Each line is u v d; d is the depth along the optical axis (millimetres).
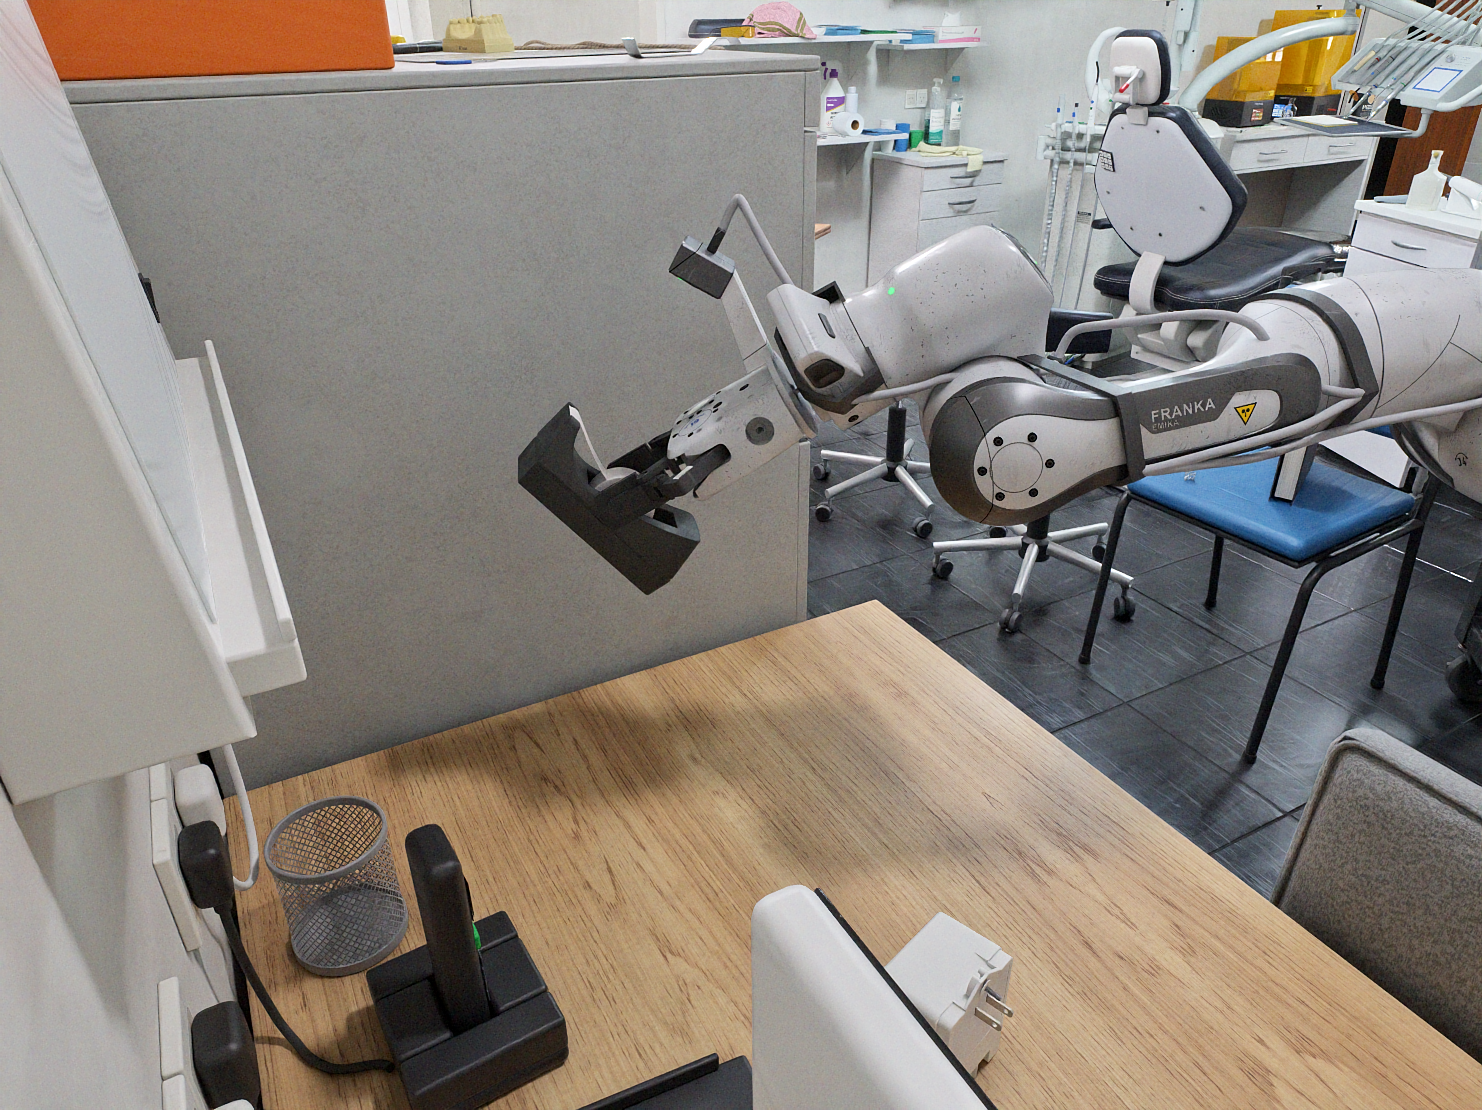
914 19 4283
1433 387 699
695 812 875
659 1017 697
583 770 925
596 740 963
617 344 920
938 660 1073
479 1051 630
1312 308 698
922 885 799
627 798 892
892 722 981
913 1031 212
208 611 358
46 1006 315
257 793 903
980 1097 202
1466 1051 685
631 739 964
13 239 271
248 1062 476
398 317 819
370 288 800
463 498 911
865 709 1000
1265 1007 698
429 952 656
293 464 828
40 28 669
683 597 1076
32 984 308
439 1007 659
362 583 899
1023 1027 687
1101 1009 698
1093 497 3177
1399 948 710
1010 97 4673
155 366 491
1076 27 4686
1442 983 688
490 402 885
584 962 739
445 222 806
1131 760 2073
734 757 938
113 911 435
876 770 920
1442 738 2121
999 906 779
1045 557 2656
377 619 920
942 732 967
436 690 980
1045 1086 649
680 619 1086
